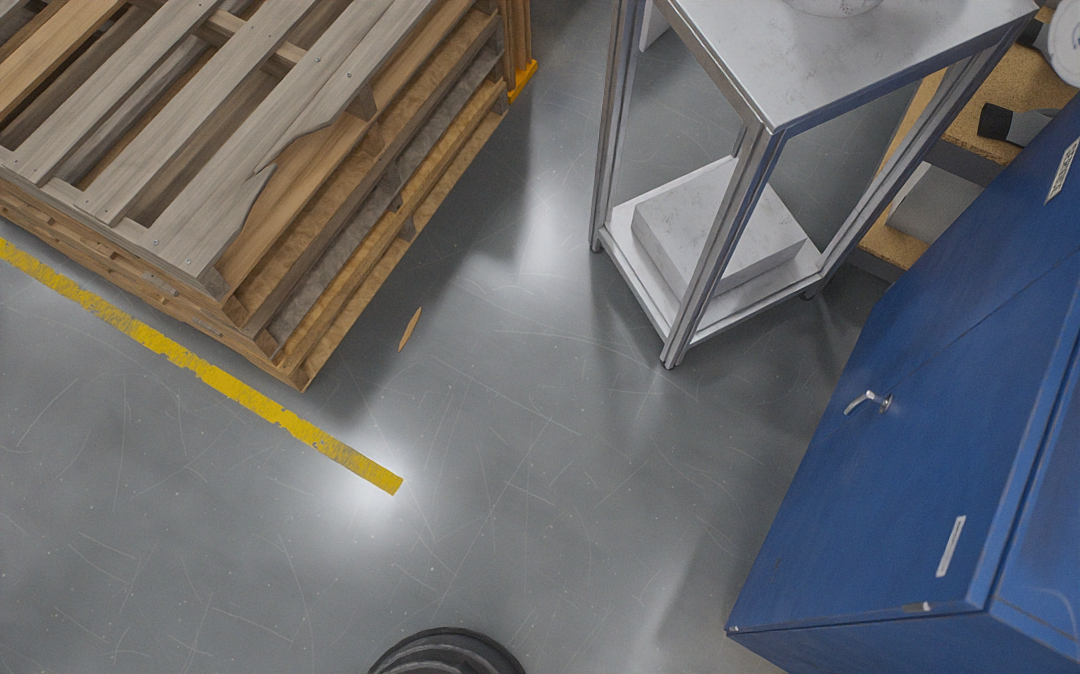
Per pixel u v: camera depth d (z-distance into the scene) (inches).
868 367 63.22
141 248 53.86
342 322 76.44
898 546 36.36
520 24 81.28
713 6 43.12
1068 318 31.76
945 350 45.35
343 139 61.70
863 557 40.27
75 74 64.02
